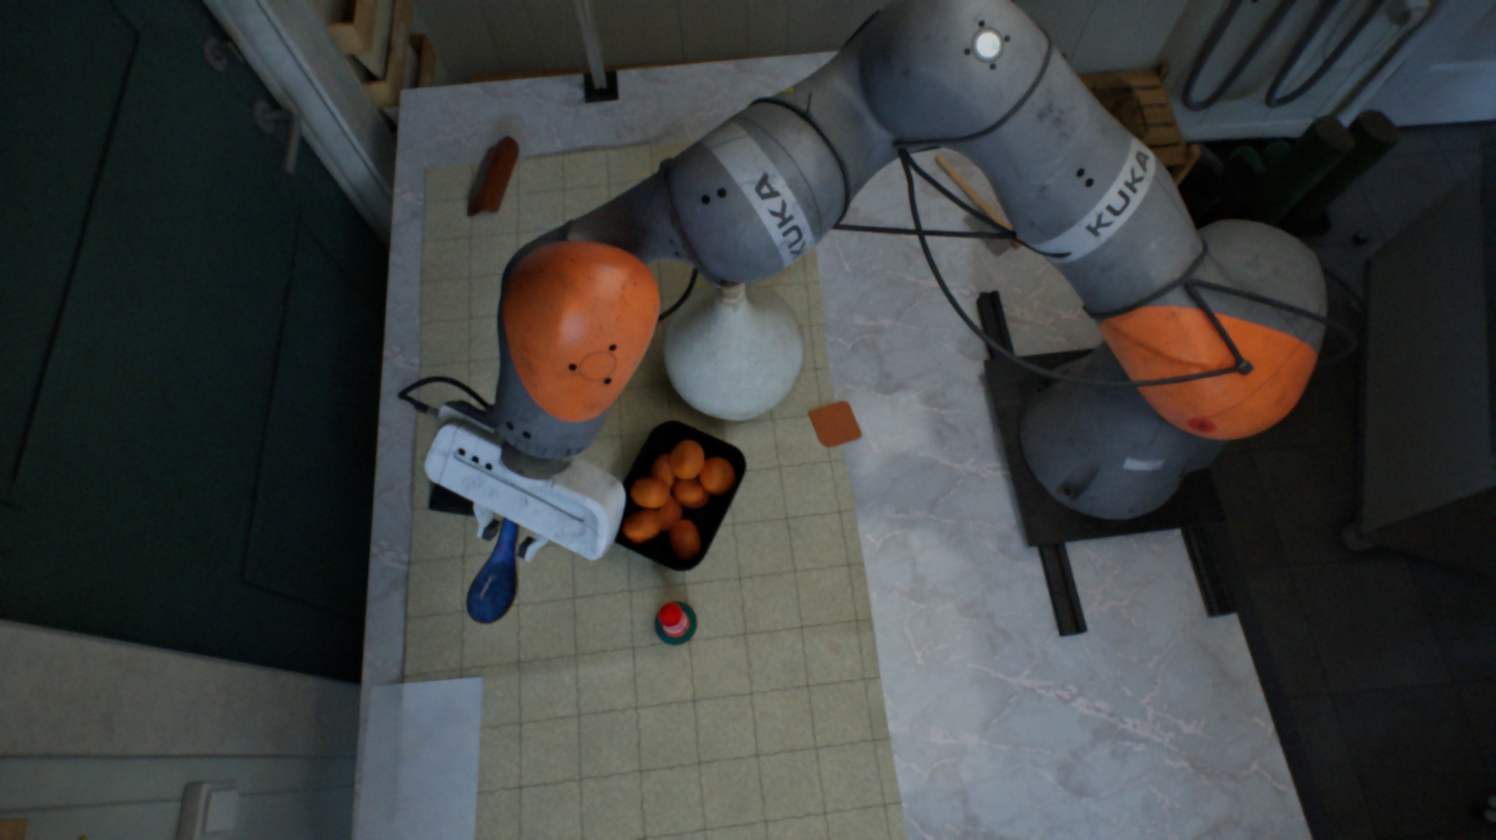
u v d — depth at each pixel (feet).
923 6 2.205
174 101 3.684
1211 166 7.962
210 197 3.892
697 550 3.741
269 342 4.298
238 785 3.433
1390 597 6.705
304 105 4.631
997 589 3.816
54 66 3.024
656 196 2.401
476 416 2.637
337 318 5.066
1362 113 7.160
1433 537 6.107
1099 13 6.853
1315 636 6.581
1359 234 7.945
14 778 2.408
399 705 3.589
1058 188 2.431
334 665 4.714
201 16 3.928
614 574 3.809
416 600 3.766
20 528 2.737
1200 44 7.273
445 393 4.165
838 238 4.555
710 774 3.491
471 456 2.659
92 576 3.022
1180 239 2.530
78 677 2.614
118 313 3.249
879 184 4.698
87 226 3.105
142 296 3.390
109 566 3.106
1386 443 6.444
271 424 4.230
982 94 2.190
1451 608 6.674
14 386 2.755
